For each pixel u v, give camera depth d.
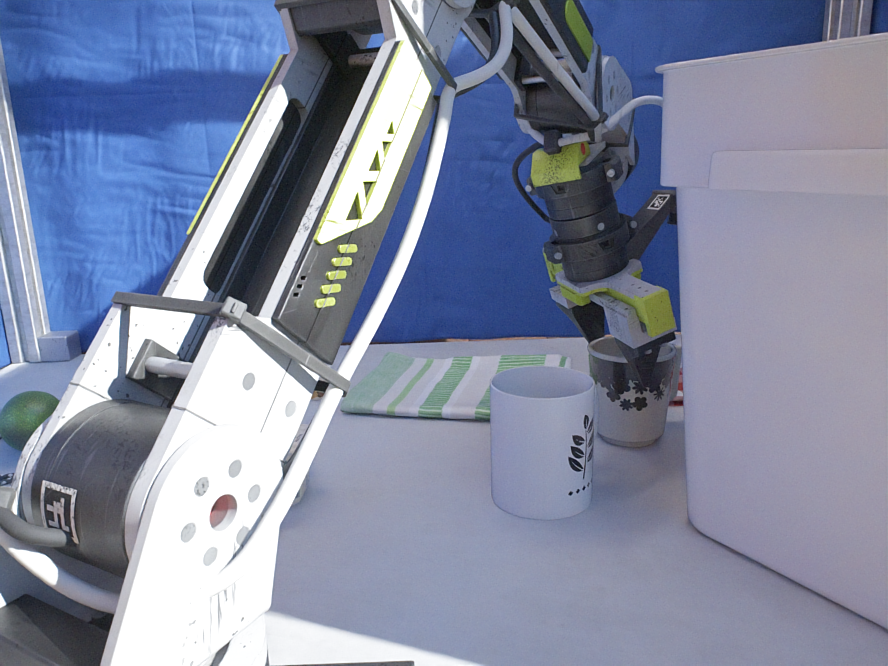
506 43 0.347
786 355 0.411
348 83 0.346
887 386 0.366
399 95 0.292
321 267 0.261
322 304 0.262
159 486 0.206
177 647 0.216
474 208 0.982
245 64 0.934
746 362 0.436
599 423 0.657
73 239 0.985
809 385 0.403
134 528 0.206
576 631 0.407
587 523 0.522
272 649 0.400
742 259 0.423
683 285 0.467
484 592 0.445
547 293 1.014
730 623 0.410
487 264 1.002
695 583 0.448
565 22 0.446
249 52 0.931
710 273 0.444
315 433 0.257
